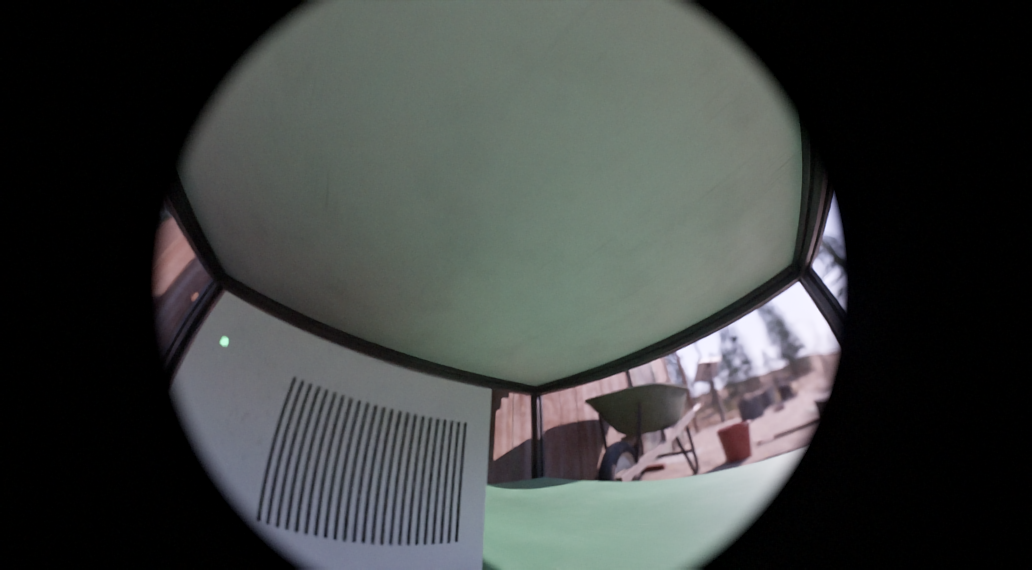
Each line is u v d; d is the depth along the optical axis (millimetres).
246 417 105
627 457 802
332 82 140
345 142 202
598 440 1238
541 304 464
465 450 230
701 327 513
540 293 433
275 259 371
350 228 313
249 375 127
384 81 153
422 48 130
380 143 210
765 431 839
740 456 620
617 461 725
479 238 330
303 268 396
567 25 109
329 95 151
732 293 403
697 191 226
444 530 152
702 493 222
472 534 162
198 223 246
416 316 530
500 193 269
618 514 268
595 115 181
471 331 578
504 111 187
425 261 373
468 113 190
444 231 321
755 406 1602
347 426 171
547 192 264
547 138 209
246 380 122
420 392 243
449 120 195
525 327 548
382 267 389
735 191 206
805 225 181
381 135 202
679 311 475
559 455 1020
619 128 187
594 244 327
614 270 370
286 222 292
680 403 1007
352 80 144
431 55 137
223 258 363
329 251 355
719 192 216
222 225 271
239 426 96
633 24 94
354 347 654
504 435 937
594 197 263
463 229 317
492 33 122
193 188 176
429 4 93
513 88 167
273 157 193
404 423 210
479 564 136
